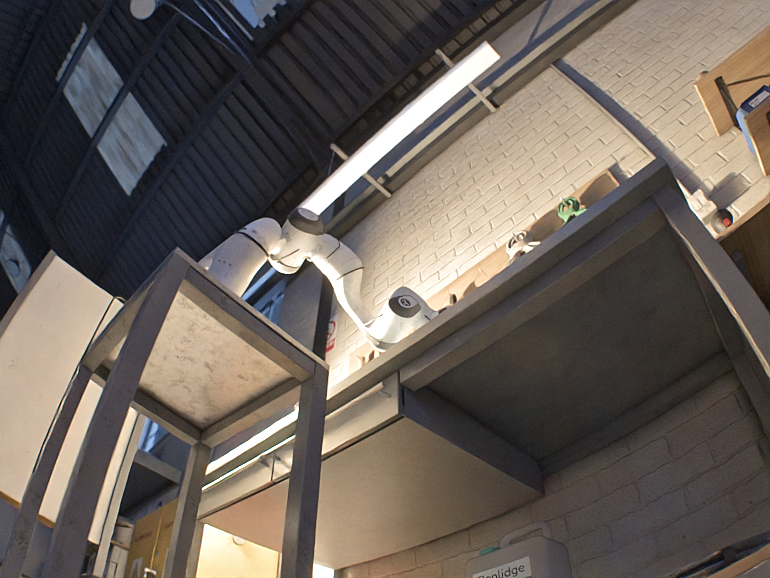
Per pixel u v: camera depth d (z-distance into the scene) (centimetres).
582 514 120.4
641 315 100.2
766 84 132.5
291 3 453.2
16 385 152.7
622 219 83.3
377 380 112.6
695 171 153.9
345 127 468.5
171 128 549.9
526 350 106.6
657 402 117.5
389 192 349.9
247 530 145.0
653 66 204.9
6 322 160.7
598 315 100.1
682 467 105.3
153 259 629.9
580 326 102.1
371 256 319.1
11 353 157.4
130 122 567.9
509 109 295.4
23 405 151.1
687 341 106.2
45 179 661.9
